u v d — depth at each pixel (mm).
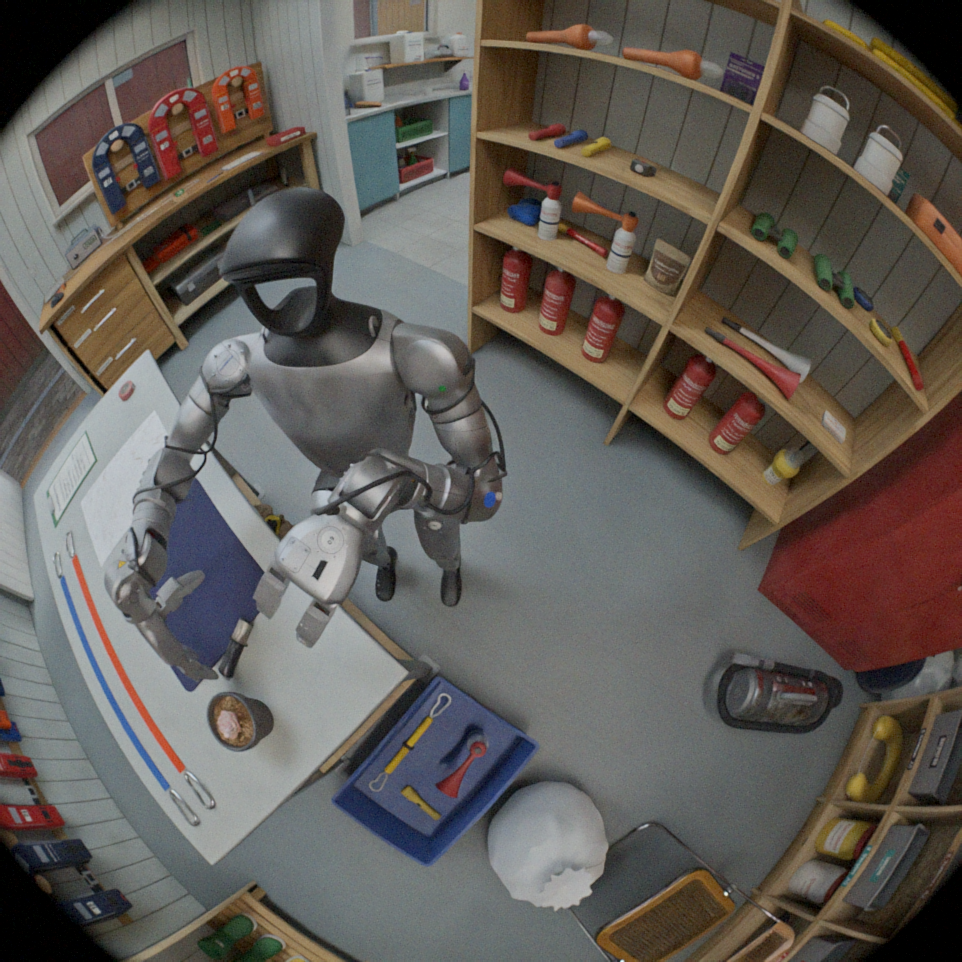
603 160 826
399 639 1346
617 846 1011
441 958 716
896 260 527
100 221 1118
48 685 919
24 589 1068
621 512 1586
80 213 931
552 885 604
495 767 1162
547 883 605
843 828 695
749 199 781
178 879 675
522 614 1406
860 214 532
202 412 435
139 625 336
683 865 937
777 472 1242
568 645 1363
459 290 2100
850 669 1235
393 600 1404
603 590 1452
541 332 1573
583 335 1581
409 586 1429
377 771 1128
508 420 1741
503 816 956
